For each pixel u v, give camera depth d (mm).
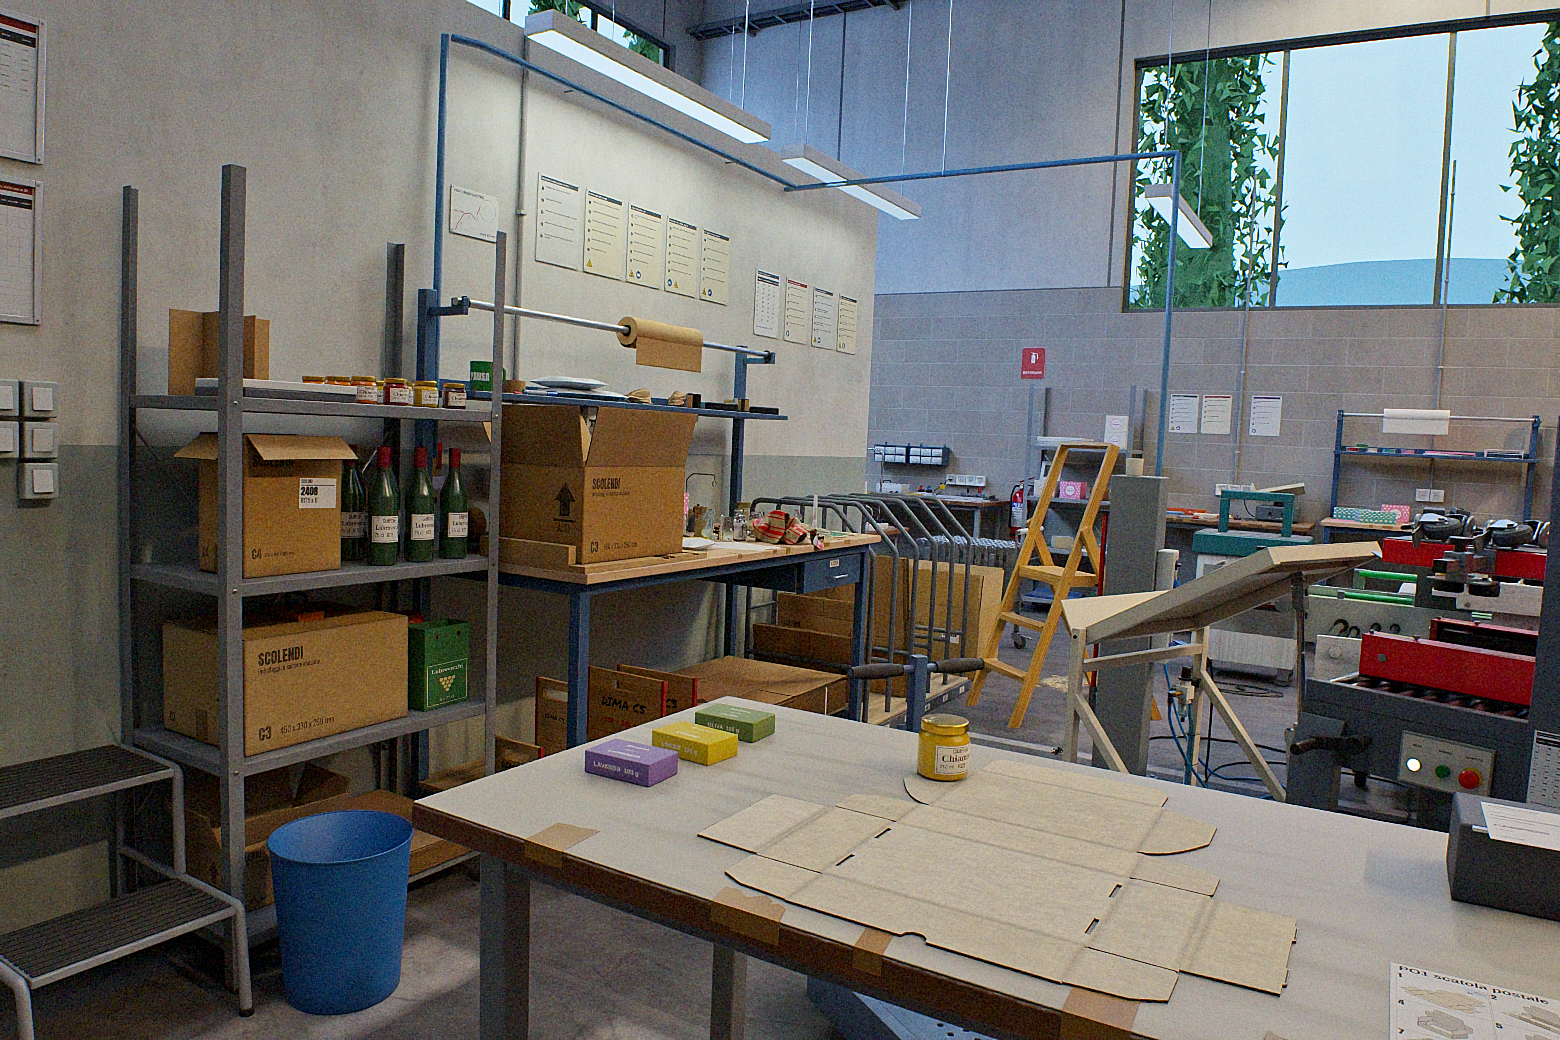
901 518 9165
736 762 1260
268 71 2605
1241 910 888
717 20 9924
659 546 3054
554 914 2696
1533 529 2343
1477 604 3022
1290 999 745
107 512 2359
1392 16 7014
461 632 2800
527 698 3617
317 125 2741
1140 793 1194
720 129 3935
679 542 3138
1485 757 2019
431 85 3051
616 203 3806
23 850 2246
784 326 4903
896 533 6445
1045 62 8305
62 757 2246
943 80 8765
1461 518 2467
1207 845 1042
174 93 2406
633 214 3894
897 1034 1890
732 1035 1508
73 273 2251
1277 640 5767
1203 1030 701
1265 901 914
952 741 1205
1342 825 1115
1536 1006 736
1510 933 857
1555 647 1882
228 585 2150
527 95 3356
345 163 2826
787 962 900
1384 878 972
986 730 4667
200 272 2503
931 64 8814
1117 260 8092
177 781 2232
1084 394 8279
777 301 4829
